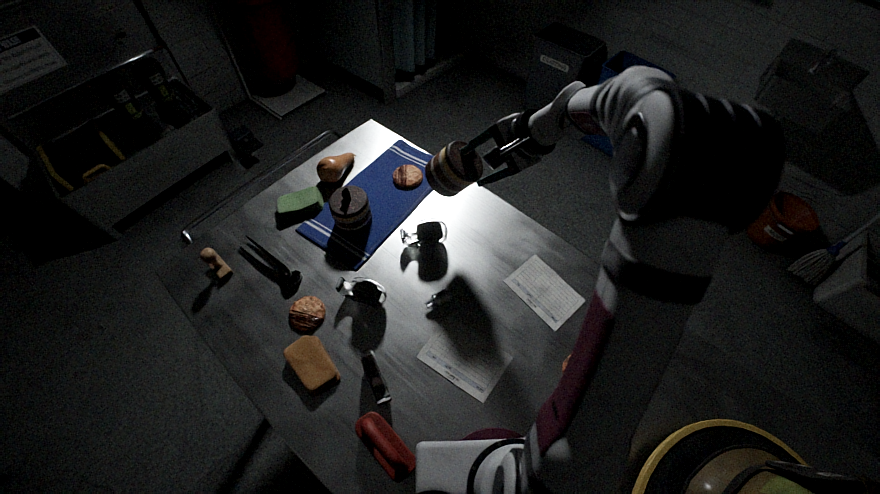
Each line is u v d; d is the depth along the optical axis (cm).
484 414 60.2
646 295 16.9
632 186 16.3
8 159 151.5
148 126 159.2
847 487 38.9
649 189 15.2
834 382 152.3
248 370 61.4
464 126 234.3
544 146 48.7
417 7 204.4
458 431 58.5
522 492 26.1
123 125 183.0
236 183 199.5
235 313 67.0
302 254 75.0
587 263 77.6
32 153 158.5
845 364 157.6
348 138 95.0
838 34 133.7
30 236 172.6
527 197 203.7
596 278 75.7
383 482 53.5
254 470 124.1
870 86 136.8
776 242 186.3
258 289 70.1
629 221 18.9
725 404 62.0
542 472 23.0
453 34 282.0
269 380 60.8
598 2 194.9
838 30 132.9
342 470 54.0
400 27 208.9
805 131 166.1
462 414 60.0
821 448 57.7
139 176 163.0
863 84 138.1
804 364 157.0
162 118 177.1
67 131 163.0
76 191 142.0
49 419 125.4
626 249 17.9
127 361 141.3
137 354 143.4
